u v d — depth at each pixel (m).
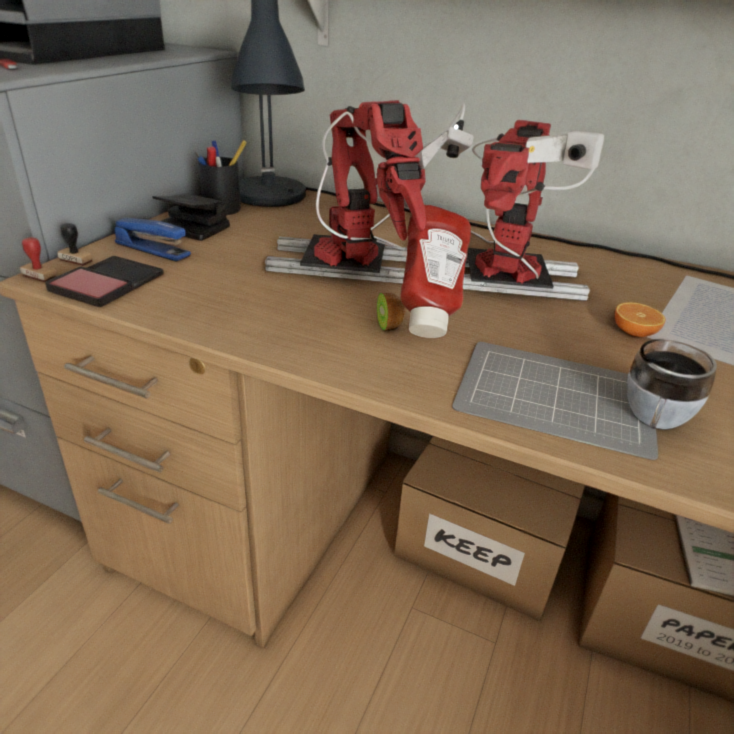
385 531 1.528
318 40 1.291
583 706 1.185
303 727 1.124
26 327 1.006
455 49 1.191
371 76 1.285
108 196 1.140
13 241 1.045
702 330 0.949
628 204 1.197
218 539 1.078
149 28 1.262
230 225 1.216
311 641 1.268
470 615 1.340
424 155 0.773
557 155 0.675
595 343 0.897
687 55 1.043
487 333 0.904
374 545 1.489
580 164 0.669
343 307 0.949
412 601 1.362
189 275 1.014
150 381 0.919
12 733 1.089
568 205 1.246
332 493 1.392
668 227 1.188
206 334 0.858
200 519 1.071
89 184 1.093
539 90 1.165
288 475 1.124
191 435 0.961
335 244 1.048
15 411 1.331
